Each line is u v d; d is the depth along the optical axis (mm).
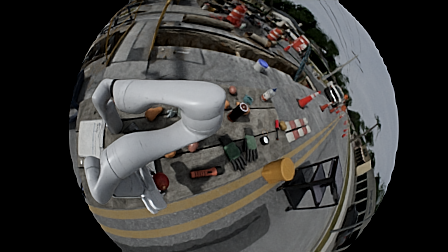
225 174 708
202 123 227
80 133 215
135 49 1319
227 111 898
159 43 2407
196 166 637
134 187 216
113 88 209
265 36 5797
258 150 915
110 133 410
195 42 2969
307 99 3522
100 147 338
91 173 81
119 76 1106
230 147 765
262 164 885
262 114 1102
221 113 242
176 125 253
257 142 939
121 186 168
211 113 217
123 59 1145
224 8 4434
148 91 206
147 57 1432
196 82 231
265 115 1121
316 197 1396
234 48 3612
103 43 819
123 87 201
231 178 717
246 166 806
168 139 219
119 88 199
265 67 2894
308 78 7723
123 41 1154
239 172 762
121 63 1117
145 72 1393
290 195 1768
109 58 902
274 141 1053
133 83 209
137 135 173
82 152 206
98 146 329
